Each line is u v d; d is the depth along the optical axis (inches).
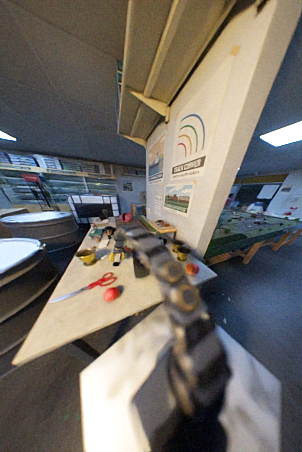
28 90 36.25
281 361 26.19
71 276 19.41
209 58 16.32
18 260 21.18
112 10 19.31
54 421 18.24
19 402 19.69
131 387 10.68
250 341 29.54
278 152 75.58
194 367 5.42
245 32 12.21
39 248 24.68
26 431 17.39
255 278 52.58
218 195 20.28
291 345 29.13
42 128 59.34
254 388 10.95
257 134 55.22
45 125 56.31
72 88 34.75
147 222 56.33
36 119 51.68
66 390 21.08
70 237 57.26
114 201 94.16
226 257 56.69
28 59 27.40
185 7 12.75
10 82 33.74
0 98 40.17
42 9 19.59
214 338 6.15
